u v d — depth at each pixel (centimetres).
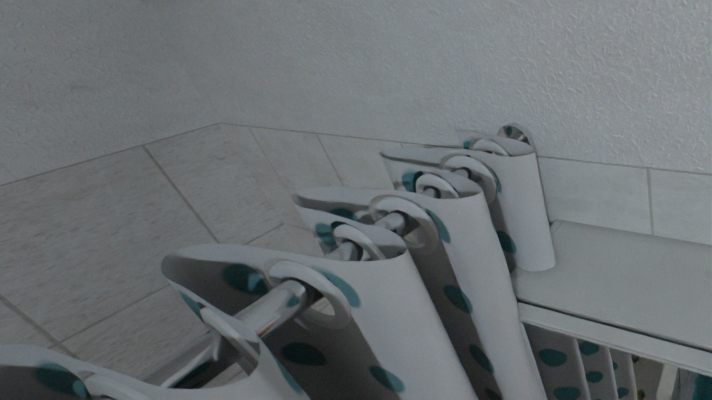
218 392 15.4
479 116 45.8
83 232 55.7
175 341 65.6
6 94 49.3
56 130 53.0
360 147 57.0
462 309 35.4
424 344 25.3
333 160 61.3
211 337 20.2
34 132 51.4
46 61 51.8
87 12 54.7
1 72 48.8
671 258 41.0
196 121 66.1
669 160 39.4
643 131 38.9
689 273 38.8
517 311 35.2
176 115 63.8
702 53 33.1
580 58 37.4
